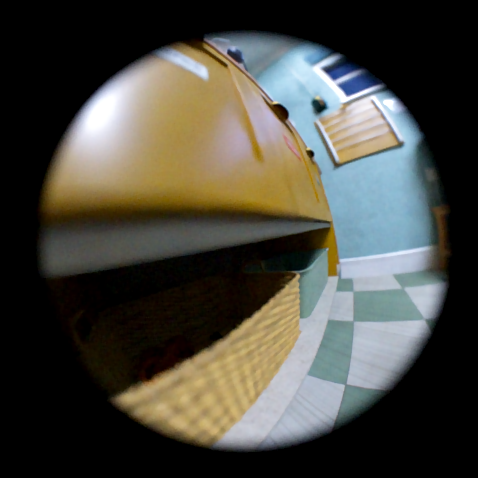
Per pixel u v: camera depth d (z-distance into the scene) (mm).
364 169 639
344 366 223
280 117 305
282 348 216
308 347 254
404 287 392
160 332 314
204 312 448
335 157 733
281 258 859
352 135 618
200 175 65
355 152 641
